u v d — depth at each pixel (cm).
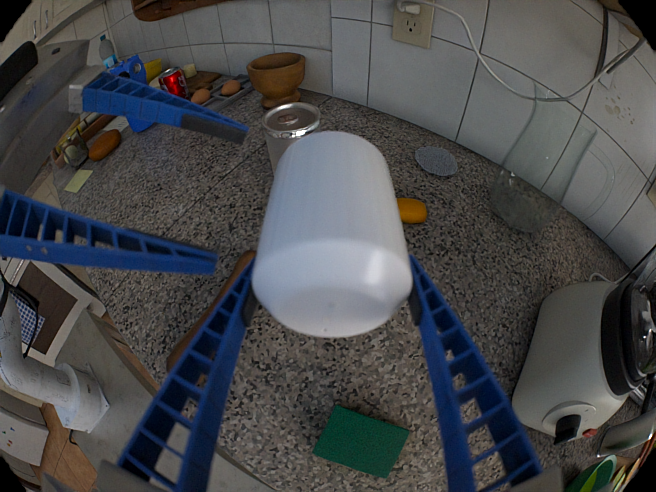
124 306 31.7
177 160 47.5
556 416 15.9
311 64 53.5
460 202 39.7
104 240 6.9
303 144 11.3
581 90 19.9
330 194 8.7
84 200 44.4
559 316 22.4
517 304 30.4
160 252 7.6
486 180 42.4
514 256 34.3
